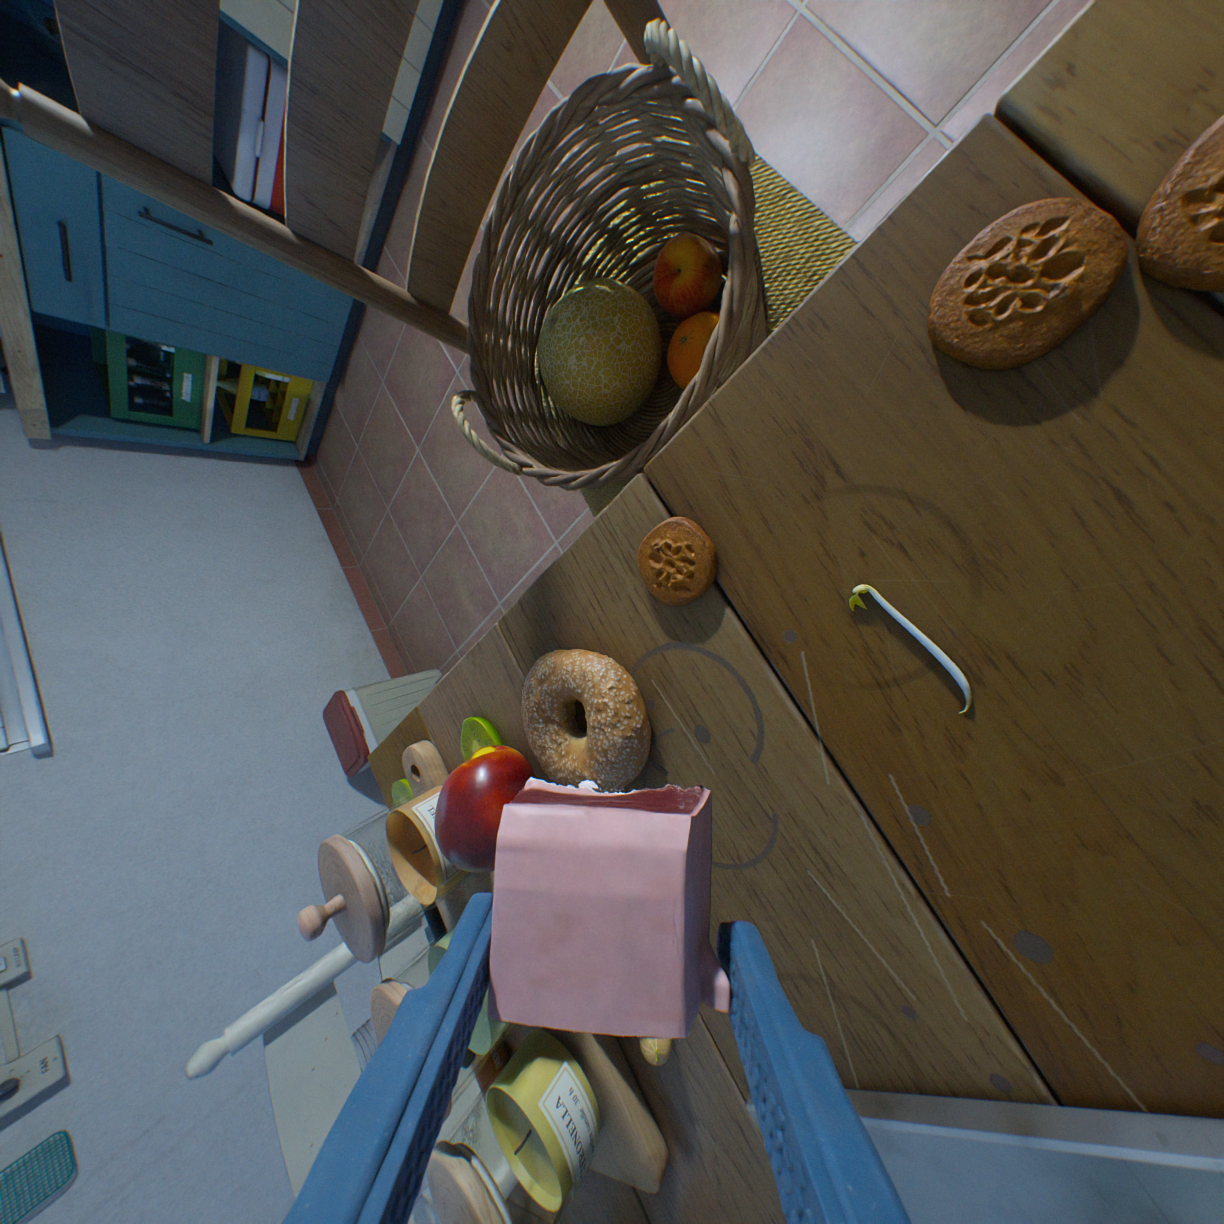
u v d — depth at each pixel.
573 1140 0.253
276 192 1.321
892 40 0.670
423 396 1.543
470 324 0.455
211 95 0.338
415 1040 0.083
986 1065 0.159
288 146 0.376
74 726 1.205
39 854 1.059
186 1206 0.946
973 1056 0.161
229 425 1.875
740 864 0.208
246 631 1.608
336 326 1.641
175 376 1.580
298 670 1.655
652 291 0.501
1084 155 0.113
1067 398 0.121
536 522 1.301
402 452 1.681
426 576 1.719
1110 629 0.123
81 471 1.531
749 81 0.793
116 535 1.500
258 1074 1.101
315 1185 0.062
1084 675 0.128
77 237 1.130
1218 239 0.100
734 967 0.113
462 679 0.329
